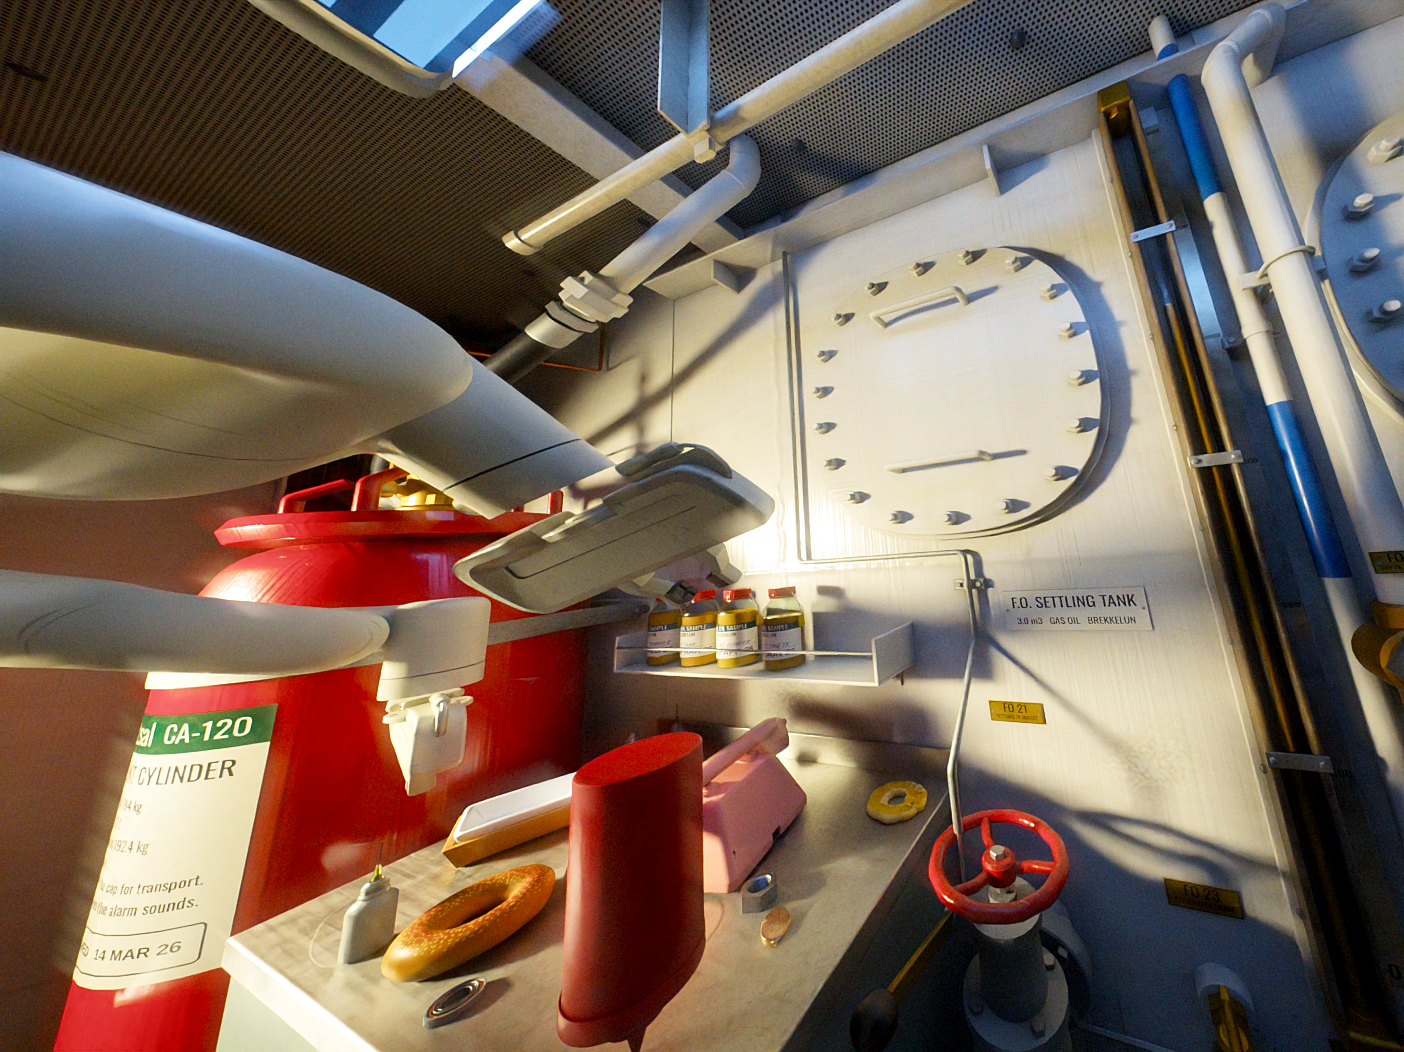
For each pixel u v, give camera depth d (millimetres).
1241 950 436
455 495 227
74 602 322
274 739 482
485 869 462
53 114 606
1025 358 598
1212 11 592
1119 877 484
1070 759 522
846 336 725
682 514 272
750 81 633
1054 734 533
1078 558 556
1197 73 567
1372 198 457
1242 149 474
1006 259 610
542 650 674
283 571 531
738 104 467
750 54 599
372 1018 311
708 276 895
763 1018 291
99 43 534
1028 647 561
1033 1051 340
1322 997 401
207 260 118
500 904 403
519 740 626
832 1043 313
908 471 638
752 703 710
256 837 461
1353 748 429
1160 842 475
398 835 515
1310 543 442
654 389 943
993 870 396
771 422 797
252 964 368
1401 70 510
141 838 447
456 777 561
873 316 659
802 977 317
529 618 659
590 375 1046
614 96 639
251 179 722
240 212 783
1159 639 507
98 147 654
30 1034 830
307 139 666
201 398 131
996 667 572
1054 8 574
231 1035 372
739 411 833
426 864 477
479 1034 295
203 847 449
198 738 468
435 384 164
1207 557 493
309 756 490
